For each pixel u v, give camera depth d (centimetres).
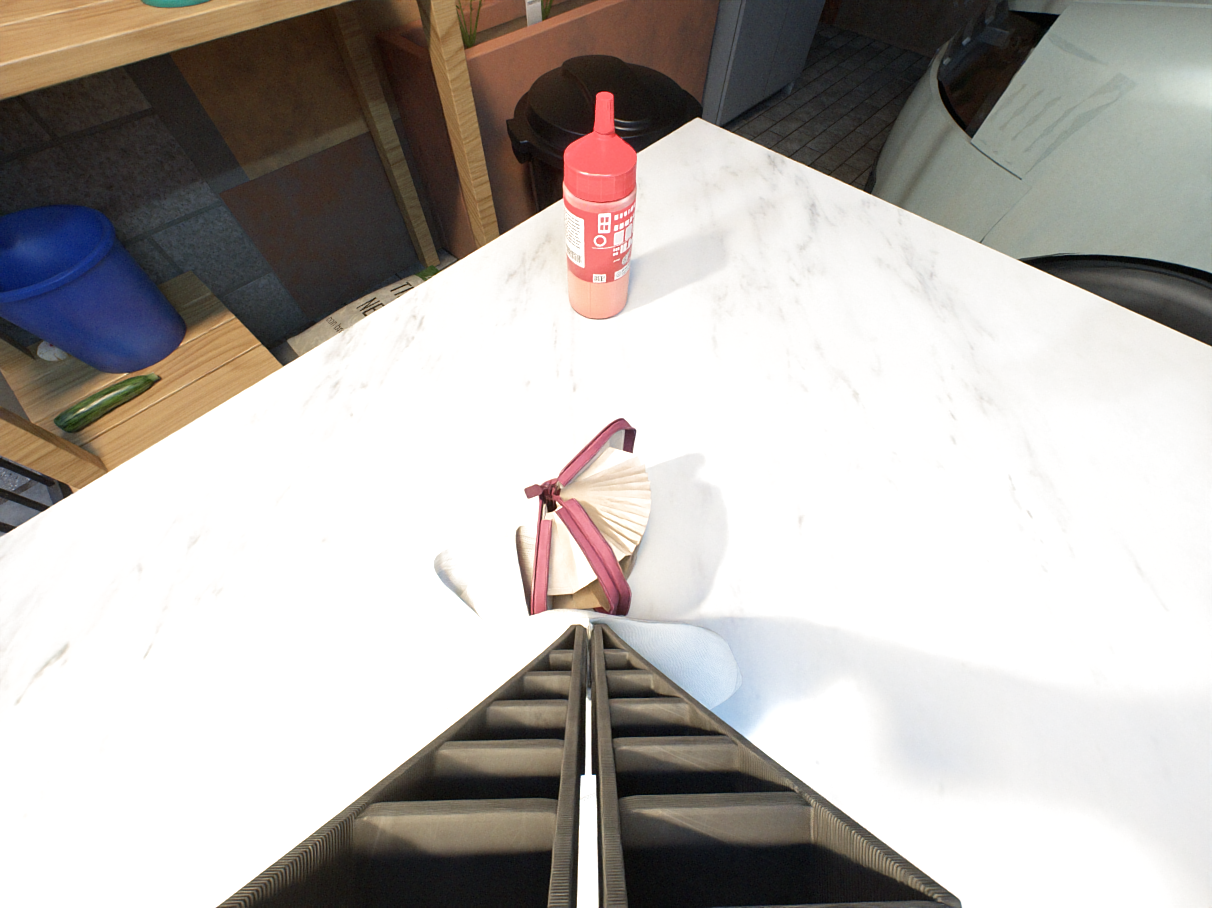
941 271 55.5
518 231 56.9
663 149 67.5
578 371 46.0
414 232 148.2
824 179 64.8
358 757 29.5
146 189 100.9
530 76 124.3
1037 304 53.1
